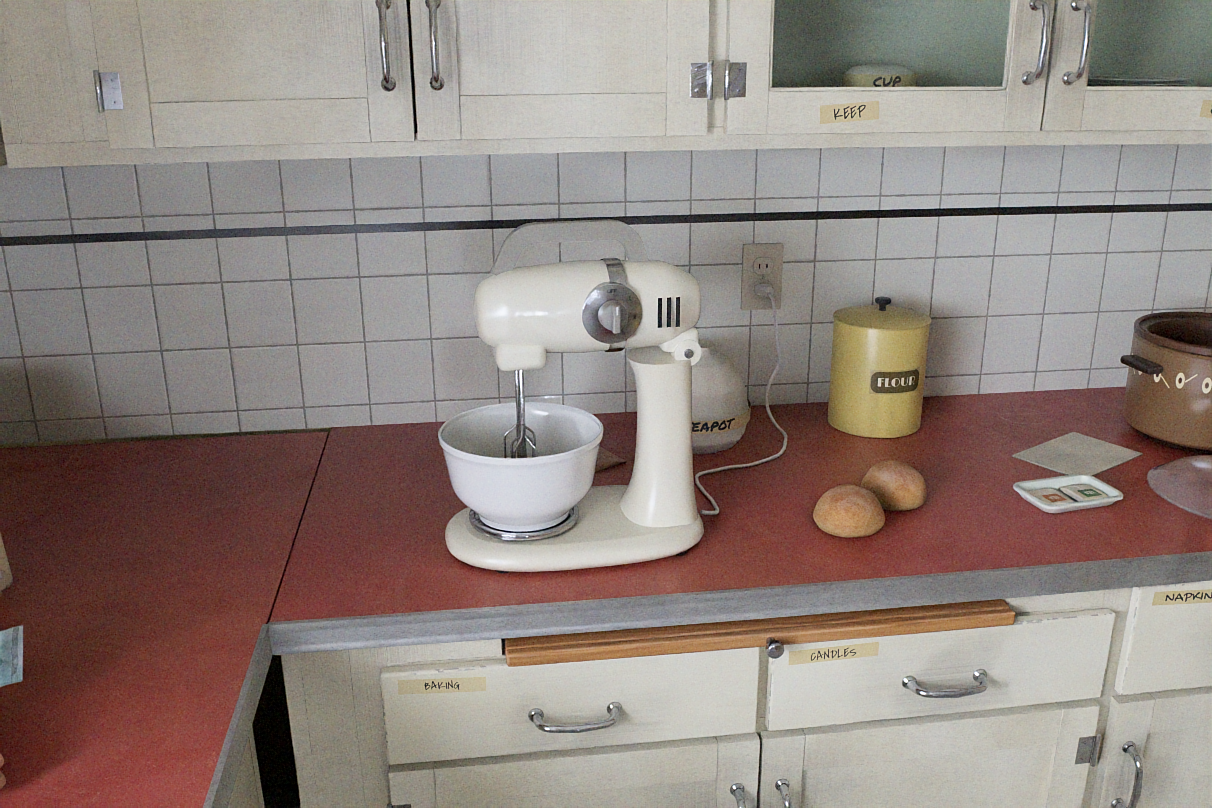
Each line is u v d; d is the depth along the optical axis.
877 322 1.649
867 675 1.318
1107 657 1.362
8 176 1.568
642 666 1.270
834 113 1.391
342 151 1.343
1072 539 1.346
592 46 1.331
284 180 1.624
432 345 1.740
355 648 1.183
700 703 1.298
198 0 1.253
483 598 1.217
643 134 1.367
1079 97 1.428
